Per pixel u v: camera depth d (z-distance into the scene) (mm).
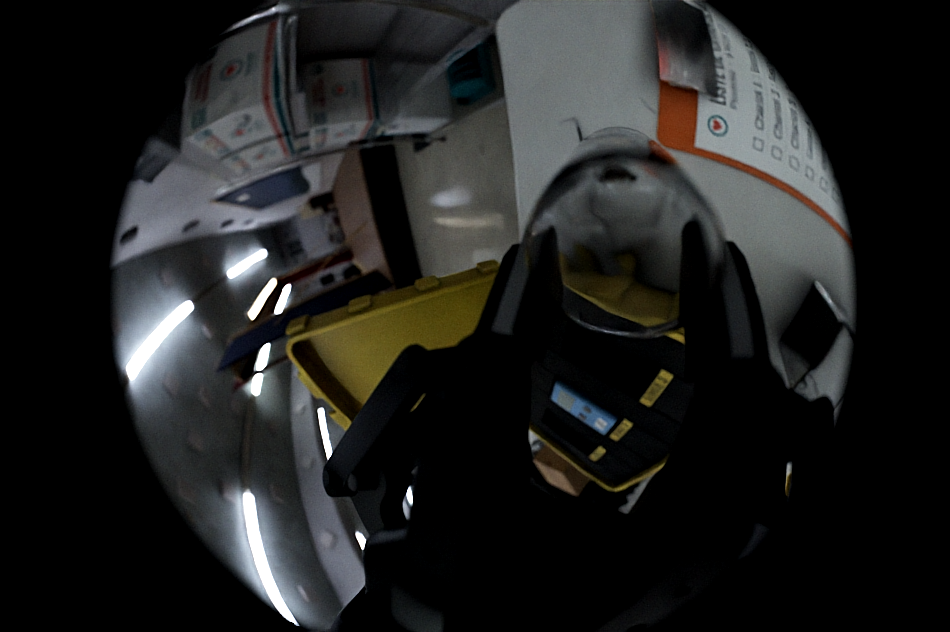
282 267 9429
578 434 309
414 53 716
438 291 201
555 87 173
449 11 188
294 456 3059
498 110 942
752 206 88
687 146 113
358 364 227
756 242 96
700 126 93
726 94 55
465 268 1917
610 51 107
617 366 207
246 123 298
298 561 943
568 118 187
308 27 238
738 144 73
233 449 1514
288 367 5516
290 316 2213
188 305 1611
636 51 90
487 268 224
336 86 567
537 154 241
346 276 5886
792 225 57
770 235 81
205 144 222
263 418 2827
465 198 1504
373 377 245
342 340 204
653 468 174
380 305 186
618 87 128
